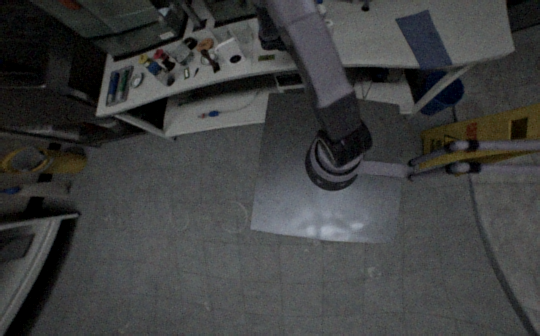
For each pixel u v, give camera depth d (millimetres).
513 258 1082
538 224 1096
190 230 1478
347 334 1153
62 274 1627
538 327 1034
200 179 1531
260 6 285
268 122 837
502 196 1139
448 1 668
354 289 1211
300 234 744
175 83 811
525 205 1117
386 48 677
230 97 1415
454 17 652
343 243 1288
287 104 837
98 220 1674
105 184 1733
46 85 784
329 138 395
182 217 1507
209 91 1458
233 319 1300
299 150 797
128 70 905
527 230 1096
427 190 1238
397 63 659
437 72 1118
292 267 1314
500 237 1105
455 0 664
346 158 402
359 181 741
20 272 1495
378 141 752
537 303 1046
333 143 391
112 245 1595
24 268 1498
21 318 1603
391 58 667
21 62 830
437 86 854
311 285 1269
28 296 1635
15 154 1652
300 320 1226
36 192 1652
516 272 1071
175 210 1527
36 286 1643
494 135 777
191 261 1434
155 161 1642
